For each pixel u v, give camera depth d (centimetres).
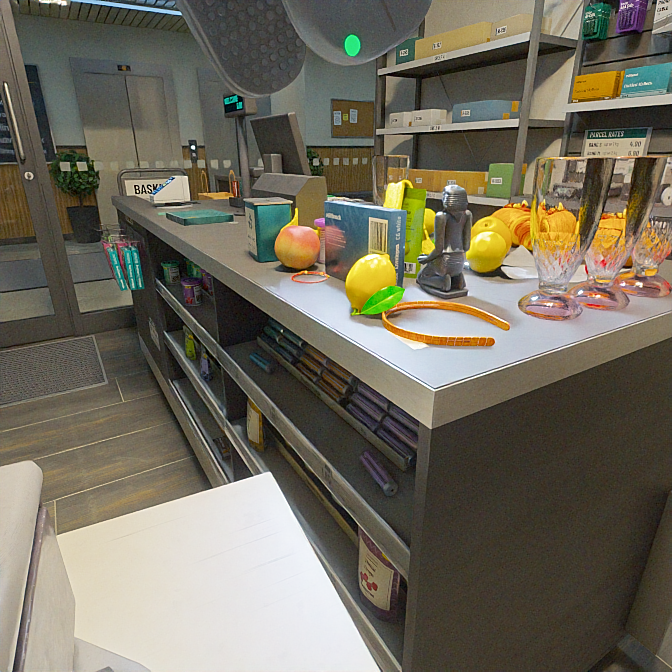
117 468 175.4
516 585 65.0
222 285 107.0
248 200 87.1
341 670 31.6
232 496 47.7
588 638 89.6
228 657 32.5
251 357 102.5
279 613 35.6
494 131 282.3
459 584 56.5
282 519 44.7
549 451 57.6
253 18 17.5
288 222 86.5
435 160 329.4
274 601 36.5
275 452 107.2
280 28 17.9
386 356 46.9
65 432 198.3
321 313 59.6
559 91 243.1
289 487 96.0
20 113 252.8
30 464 25.1
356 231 68.4
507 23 223.1
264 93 18.5
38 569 21.5
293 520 44.5
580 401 57.6
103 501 158.8
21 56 244.6
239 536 42.7
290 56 18.5
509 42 219.5
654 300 63.8
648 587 93.7
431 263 65.8
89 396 227.6
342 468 68.7
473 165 301.2
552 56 242.6
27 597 19.9
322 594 37.1
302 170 144.7
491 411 48.3
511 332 52.9
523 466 55.4
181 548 41.5
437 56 258.8
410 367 44.5
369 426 75.5
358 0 10.9
